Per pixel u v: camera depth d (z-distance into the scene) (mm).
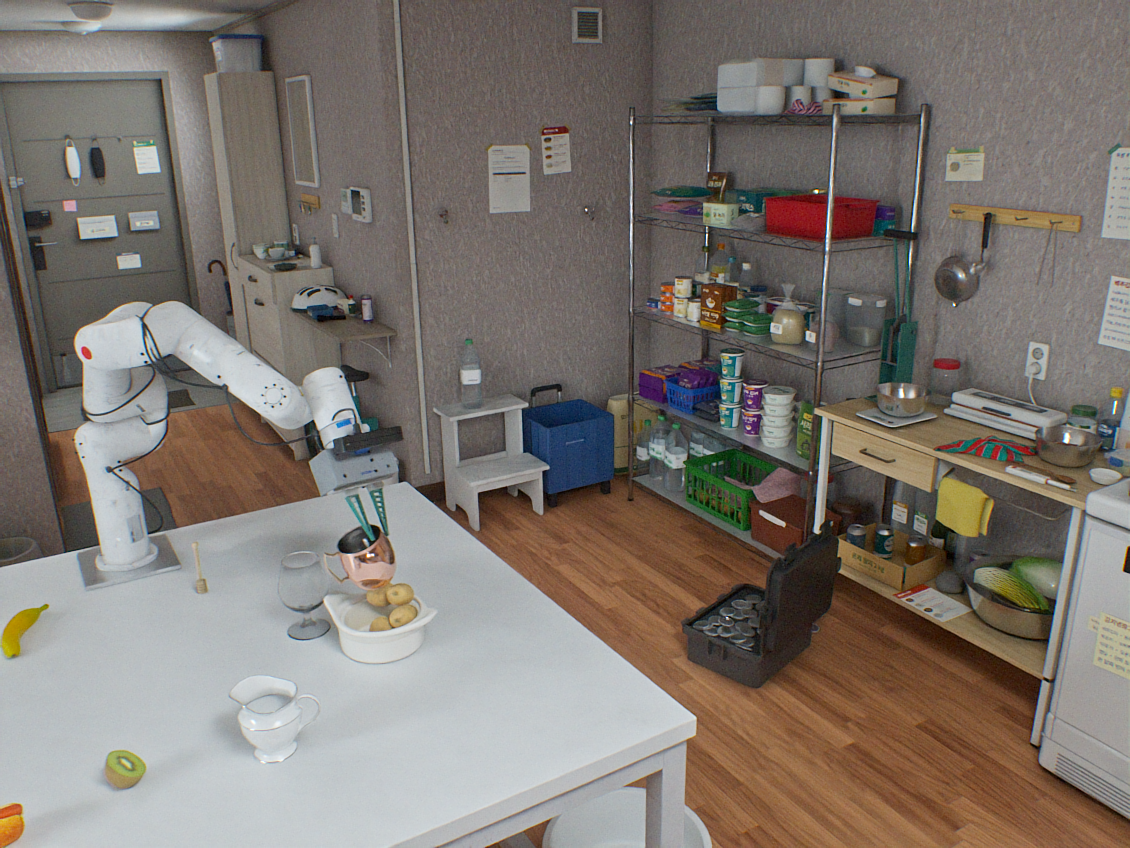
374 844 1204
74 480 4896
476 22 4002
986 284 3147
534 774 1331
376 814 1257
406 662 1610
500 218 4314
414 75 3930
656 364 4938
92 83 6179
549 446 4342
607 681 1547
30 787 1309
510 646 1654
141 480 4881
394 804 1275
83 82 6150
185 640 1686
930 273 3338
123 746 1398
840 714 2895
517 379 4597
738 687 3045
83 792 1300
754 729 2835
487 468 4272
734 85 3519
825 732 2813
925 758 2686
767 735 2806
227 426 5717
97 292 6549
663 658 3217
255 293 5266
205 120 6539
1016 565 3003
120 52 6153
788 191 3693
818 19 3563
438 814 1256
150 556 1969
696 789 2587
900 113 3320
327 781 1321
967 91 3071
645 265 4799
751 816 2481
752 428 3761
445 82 4006
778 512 3695
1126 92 2628
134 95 6328
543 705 1487
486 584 1874
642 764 1429
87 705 1498
